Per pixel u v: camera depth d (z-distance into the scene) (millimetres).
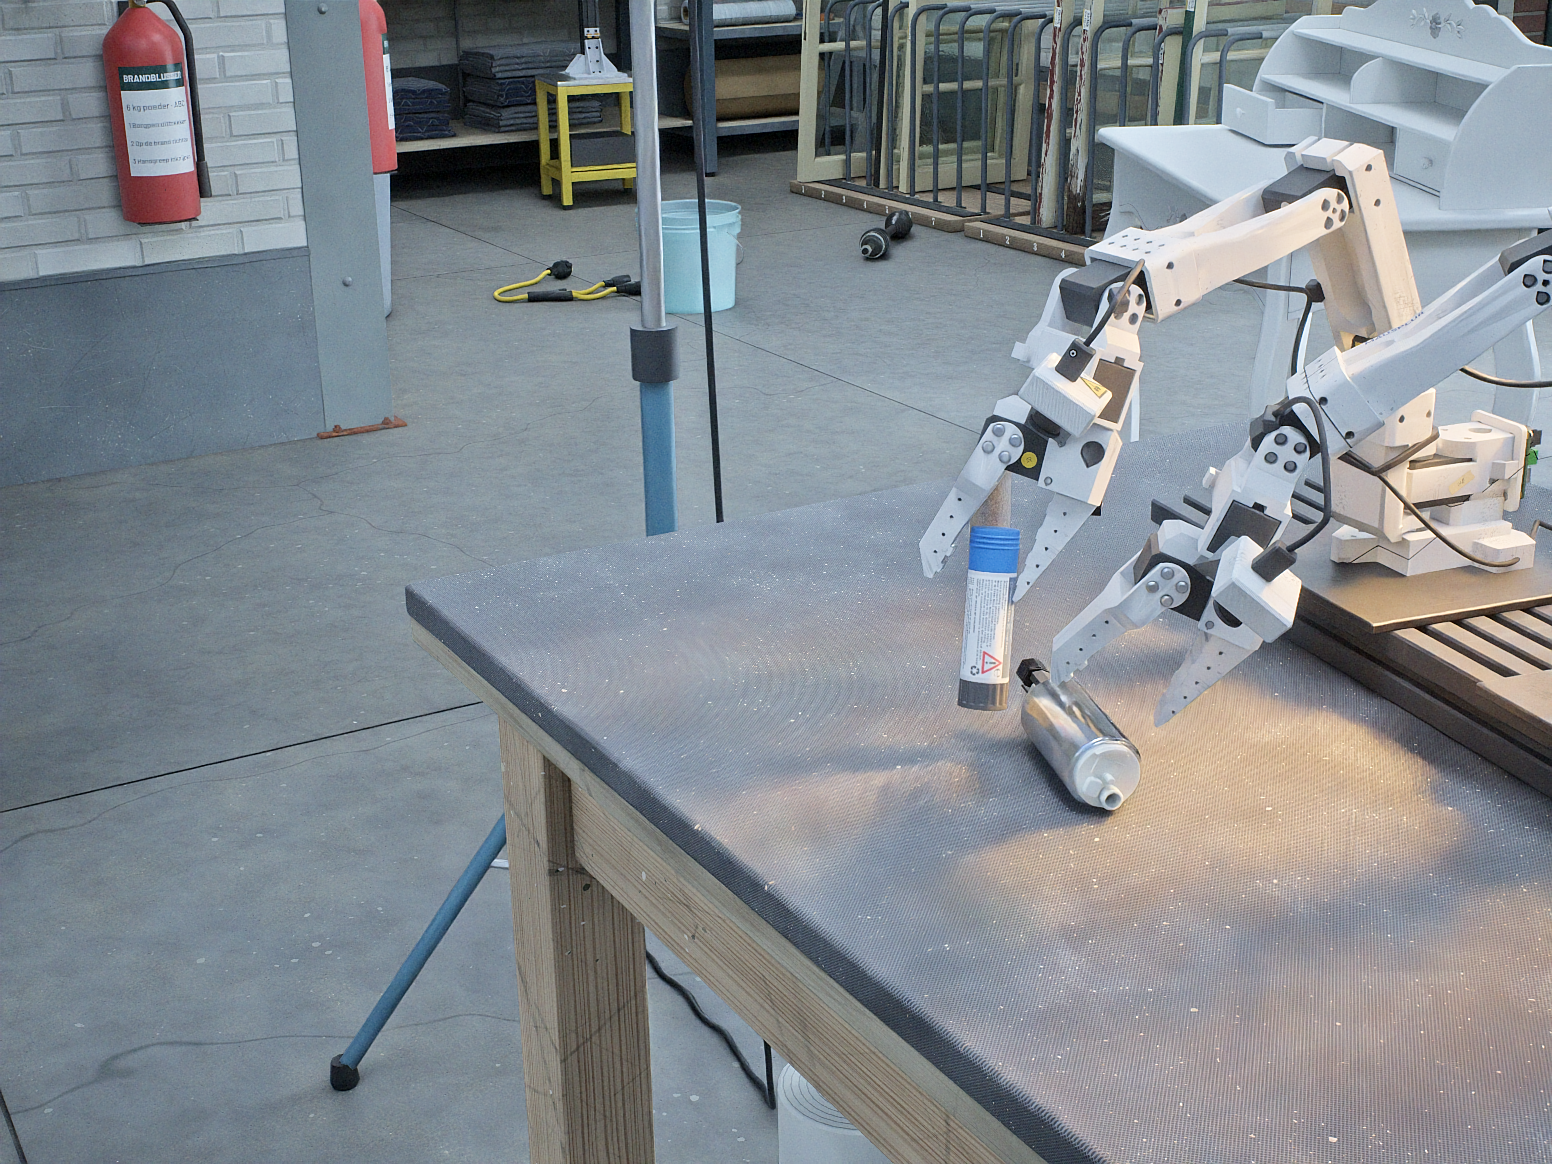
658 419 1887
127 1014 2298
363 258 4535
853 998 864
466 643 1215
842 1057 1017
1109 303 982
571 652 1185
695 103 1717
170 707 3137
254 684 3219
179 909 2528
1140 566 981
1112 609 975
